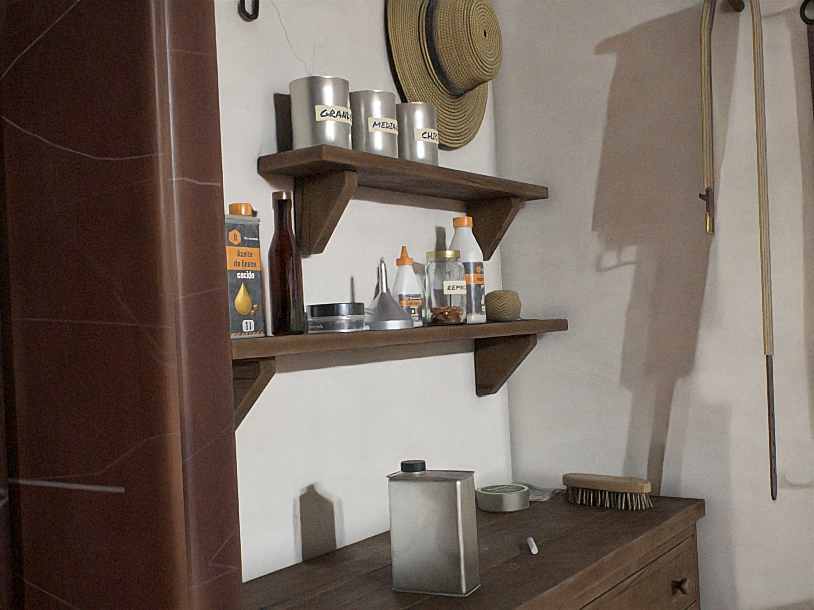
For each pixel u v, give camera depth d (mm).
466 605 1270
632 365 1979
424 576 1332
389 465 1775
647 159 1950
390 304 1609
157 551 129
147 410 130
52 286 139
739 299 1849
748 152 1832
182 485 128
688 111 1898
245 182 1494
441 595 1321
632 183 1970
